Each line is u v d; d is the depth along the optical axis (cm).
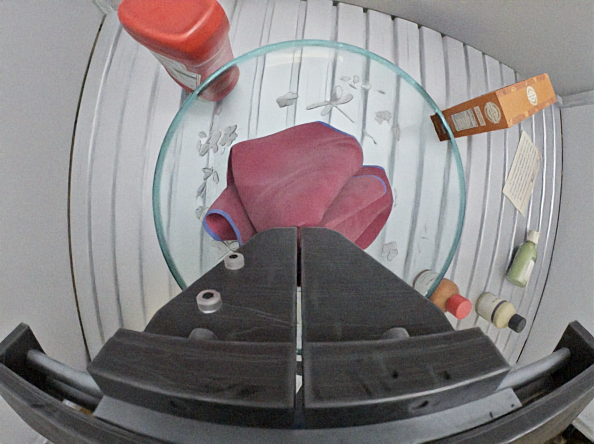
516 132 32.4
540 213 35.0
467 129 24.7
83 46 23.4
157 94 27.7
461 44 29.9
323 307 6.0
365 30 29.8
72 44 21.1
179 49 13.1
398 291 6.5
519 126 32.8
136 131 28.0
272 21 27.7
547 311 35.0
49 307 23.4
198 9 12.3
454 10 23.3
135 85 27.1
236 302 6.2
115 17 25.1
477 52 30.2
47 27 15.5
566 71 23.0
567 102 29.6
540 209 35.0
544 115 32.7
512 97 18.3
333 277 7.3
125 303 30.4
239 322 5.5
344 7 28.1
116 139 27.9
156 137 28.3
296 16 27.8
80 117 26.7
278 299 6.4
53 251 25.1
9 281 16.6
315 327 5.4
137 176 28.7
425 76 30.2
